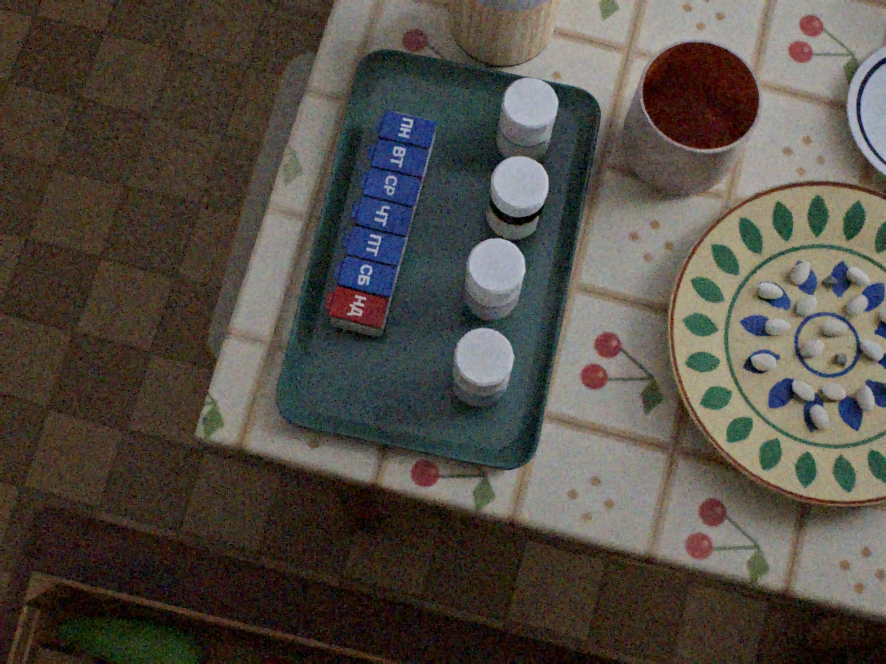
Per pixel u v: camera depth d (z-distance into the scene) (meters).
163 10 1.773
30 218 1.690
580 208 0.893
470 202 0.904
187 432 1.622
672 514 0.854
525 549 1.593
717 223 0.882
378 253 0.869
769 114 0.931
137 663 1.061
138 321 1.657
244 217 1.219
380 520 1.599
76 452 1.612
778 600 1.583
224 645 1.106
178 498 1.600
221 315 1.194
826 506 0.858
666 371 0.879
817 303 0.885
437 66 0.923
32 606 1.051
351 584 1.578
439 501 0.856
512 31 0.880
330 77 0.930
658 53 0.852
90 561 1.133
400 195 0.881
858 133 0.913
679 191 0.897
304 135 0.918
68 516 1.148
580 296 0.892
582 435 0.867
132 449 1.614
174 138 1.724
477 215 0.902
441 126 0.919
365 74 0.923
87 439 1.616
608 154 0.920
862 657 1.567
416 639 1.123
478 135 0.918
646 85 0.897
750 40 0.946
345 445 0.861
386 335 0.878
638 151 0.880
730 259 0.885
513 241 0.898
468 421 0.864
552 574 1.586
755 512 0.856
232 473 1.609
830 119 0.931
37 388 1.632
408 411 0.865
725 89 0.898
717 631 1.572
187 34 1.764
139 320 1.658
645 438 0.867
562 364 0.879
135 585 1.129
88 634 1.079
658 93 0.925
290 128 1.244
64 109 1.732
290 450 0.860
